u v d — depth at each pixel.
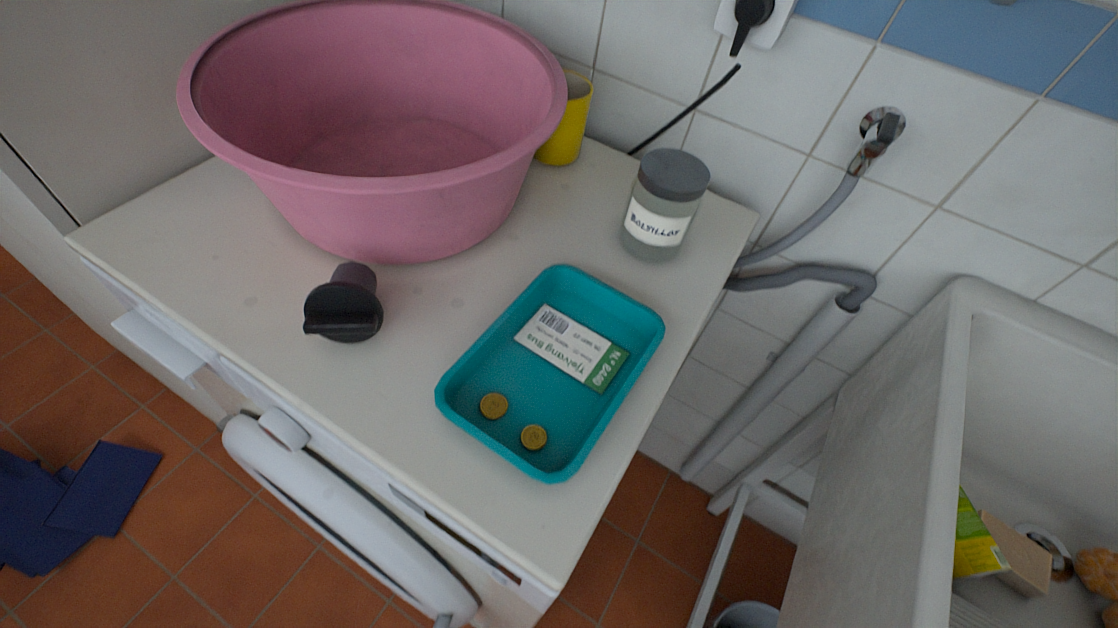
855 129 0.567
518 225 0.584
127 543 1.088
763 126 0.618
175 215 0.538
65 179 0.505
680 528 1.229
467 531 0.401
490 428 0.427
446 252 0.529
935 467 0.443
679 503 1.266
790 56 0.553
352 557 0.874
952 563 0.392
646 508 1.250
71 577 1.040
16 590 1.018
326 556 1.113
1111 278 0.534
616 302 0.507
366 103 0.656
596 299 0.519
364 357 0.458
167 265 0.497
